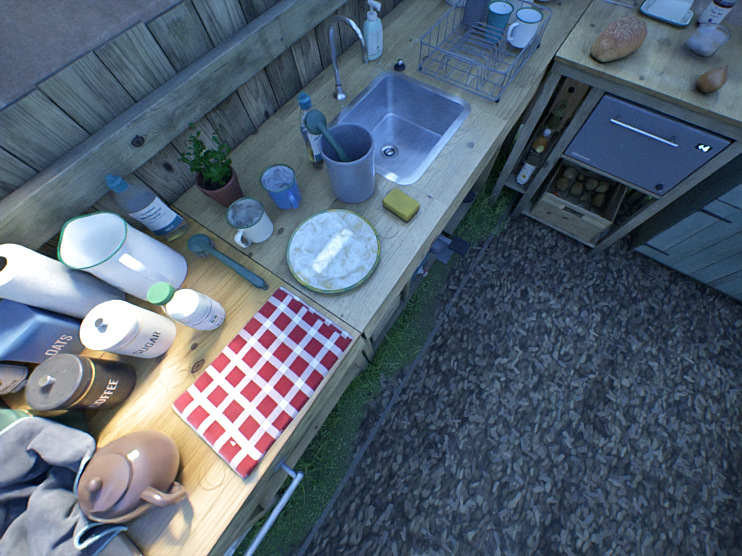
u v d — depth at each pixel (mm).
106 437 613
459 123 952
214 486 577
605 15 1184
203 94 728
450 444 1380
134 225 789
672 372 1496
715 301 1639
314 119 694
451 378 1498
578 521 1261
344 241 784
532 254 1763
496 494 1305
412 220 812
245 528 965
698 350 1535
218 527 552
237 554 1233
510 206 1901
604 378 1489
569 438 1385
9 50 498
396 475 1338
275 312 708
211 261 770
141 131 657
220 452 585
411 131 1141
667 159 1154
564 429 1402
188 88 692
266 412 623
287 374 653
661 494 1297
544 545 1233
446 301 1657
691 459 1346
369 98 1033
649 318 1606
